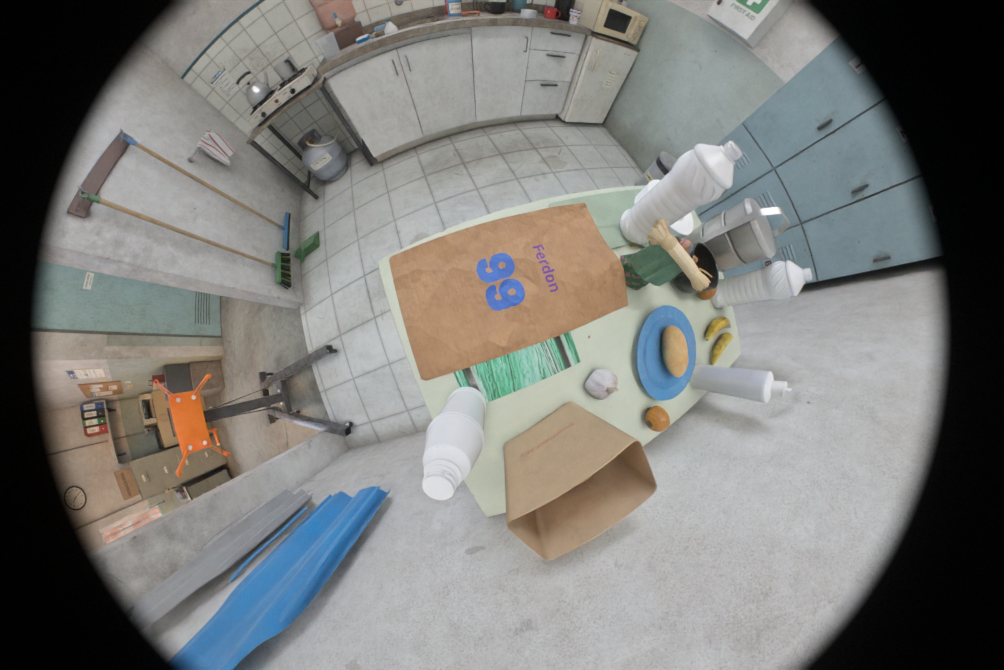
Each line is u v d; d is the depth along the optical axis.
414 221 1.090
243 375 1.034
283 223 0.902
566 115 1.038
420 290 0.315
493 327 0.313
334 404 1.041
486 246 0.319
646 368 0.307
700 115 0.393
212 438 0.890
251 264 0.633
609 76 0.596
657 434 0.309
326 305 1.066
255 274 0.663
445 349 0.311
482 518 0.322
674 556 0.096
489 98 0.835
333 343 1.057
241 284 0.562
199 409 0.293
